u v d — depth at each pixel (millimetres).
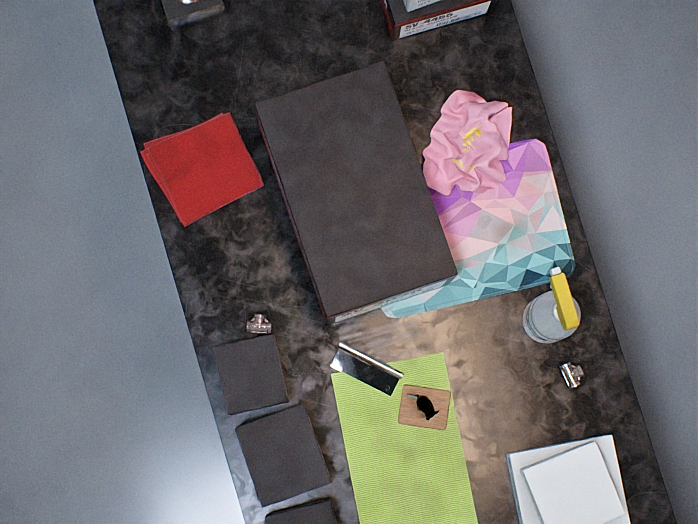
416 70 3025
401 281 2766
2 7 4013
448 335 2974
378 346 2969
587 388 2967
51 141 3980
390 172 2786
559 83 4016
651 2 4042
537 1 4038
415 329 2974
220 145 2995
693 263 3974
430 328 2974
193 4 3003
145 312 3939
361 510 2933
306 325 2971
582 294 2986
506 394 2964
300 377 2961
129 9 3029
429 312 2977
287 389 2958
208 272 2979
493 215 2997
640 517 2944
